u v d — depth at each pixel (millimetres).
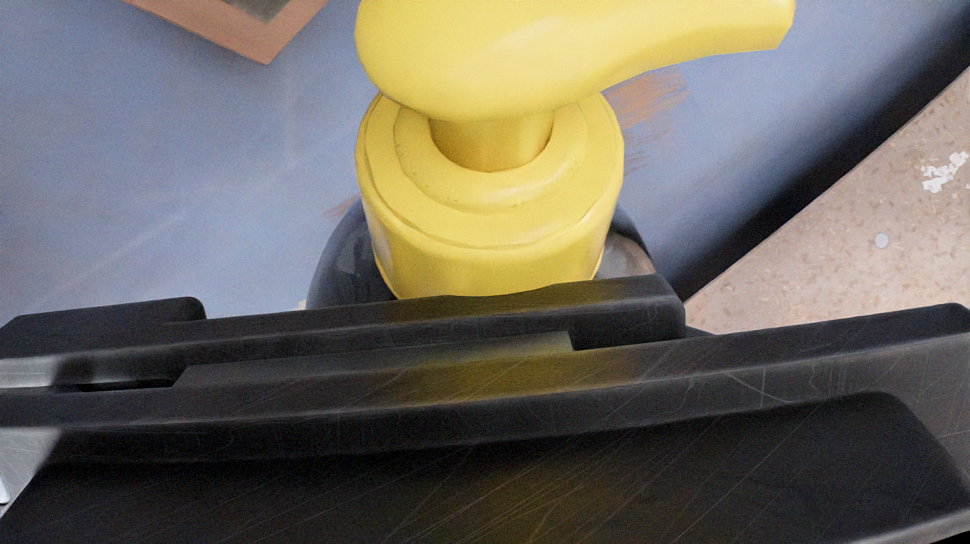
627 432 56
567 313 72
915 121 413
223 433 57
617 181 74
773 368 55
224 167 192
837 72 391
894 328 58
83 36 130
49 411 61
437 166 70
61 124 145
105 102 149
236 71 165
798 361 55
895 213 416
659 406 56
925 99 587
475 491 51
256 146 192
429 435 57
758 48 60
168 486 54
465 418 56
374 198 73
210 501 52
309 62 176
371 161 74
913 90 532
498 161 69
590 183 72
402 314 75
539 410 56
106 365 74
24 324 86
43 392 79
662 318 72
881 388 56
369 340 73
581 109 75
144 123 161
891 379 55
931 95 589
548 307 72
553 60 54
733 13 56
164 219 195
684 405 56
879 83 459
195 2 133
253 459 58
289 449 58
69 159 155
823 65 369
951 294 394
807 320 437
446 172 70
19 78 128
